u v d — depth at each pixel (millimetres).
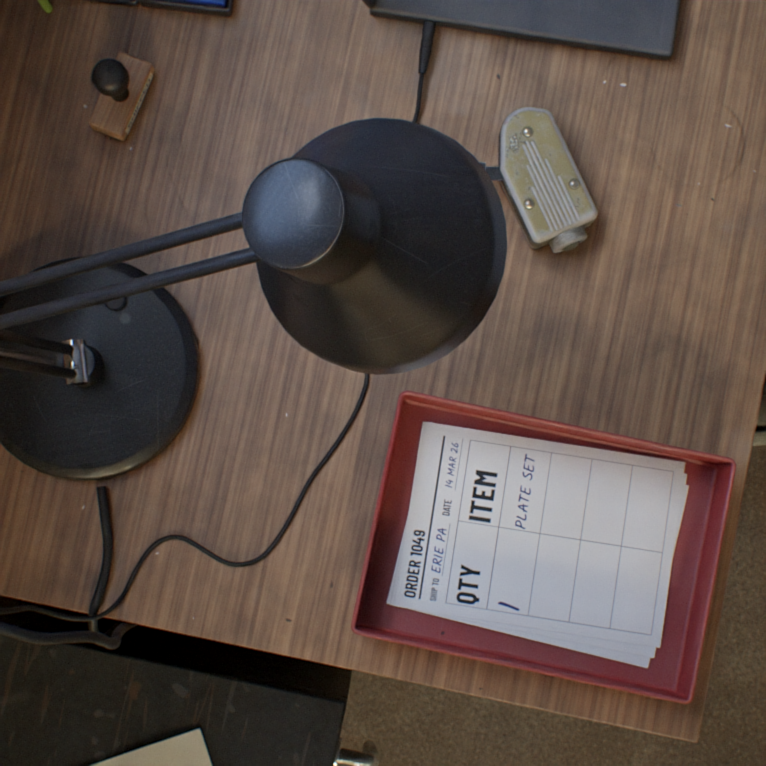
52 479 1068
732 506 1068
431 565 1058
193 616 1059
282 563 1063
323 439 1072
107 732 1325
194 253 1085
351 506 1067
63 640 892
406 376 1077
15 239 1086
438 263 692
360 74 1099
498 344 1079
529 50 1102
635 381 1077
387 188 677
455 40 1102
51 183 1090
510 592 1056
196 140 1094
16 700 1327
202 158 1092
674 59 1102
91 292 726
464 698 1781
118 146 1093
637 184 1092
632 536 1061
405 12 1085
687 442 1073
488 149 1094
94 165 1091
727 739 1778
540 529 1061
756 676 1785
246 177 1091
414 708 1780
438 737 1777
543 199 1054
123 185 1090
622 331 1081
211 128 1095
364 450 1071
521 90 1099
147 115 1095
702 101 1098
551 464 1066
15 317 754
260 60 1100
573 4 1086
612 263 1086
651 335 1081
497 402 1075
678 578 1060
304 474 1069
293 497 1068
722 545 1065
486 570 1058
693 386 1077
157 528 1065
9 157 1092
